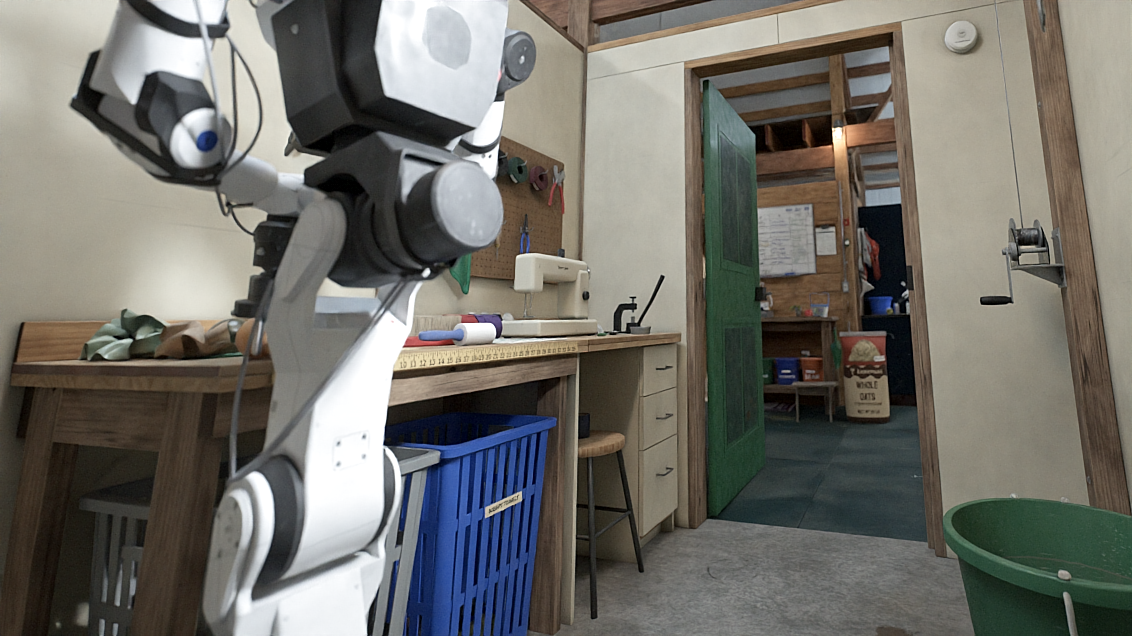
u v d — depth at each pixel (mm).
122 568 1050
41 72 1093
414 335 1360
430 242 684
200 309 1304
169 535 836
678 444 2527
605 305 2773
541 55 2689
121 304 1176
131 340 1019
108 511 971
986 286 2199
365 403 778
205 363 871
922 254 2301
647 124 2861
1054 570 1497
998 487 2074
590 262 2843
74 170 1125
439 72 779
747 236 3450
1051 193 1962
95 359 996
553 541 1673
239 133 1408
